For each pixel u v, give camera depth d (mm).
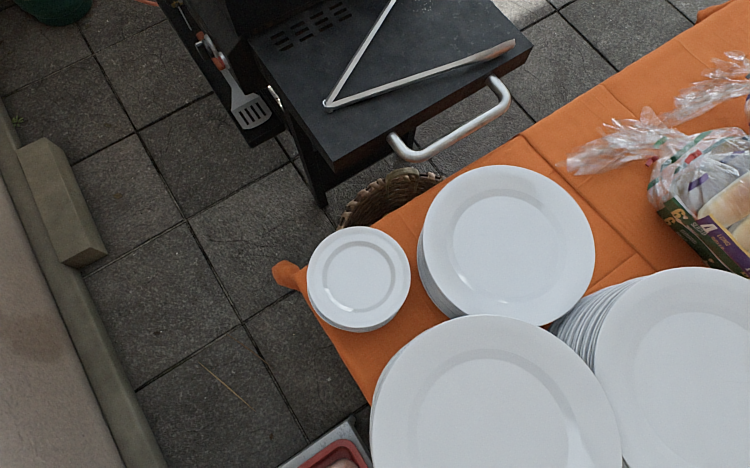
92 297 1450
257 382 1364
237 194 1568
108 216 1542
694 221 654
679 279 538
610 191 803
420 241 688
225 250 1501
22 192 1511
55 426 1092
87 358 1334
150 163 1608
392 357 688
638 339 527
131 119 1668
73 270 1444
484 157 825
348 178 1500
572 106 857
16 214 1487
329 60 766
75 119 1668
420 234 753
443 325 482
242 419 1330
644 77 883
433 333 480
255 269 1480
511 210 678
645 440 487
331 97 737
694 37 913
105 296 1451
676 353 524
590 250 642
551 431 461
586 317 579
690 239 749
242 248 1503
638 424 493
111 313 1433
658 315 535
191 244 1508
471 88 775
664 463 479
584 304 634
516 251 657
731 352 524
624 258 764
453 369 481
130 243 1510
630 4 1847
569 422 462
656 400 507
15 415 999
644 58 895
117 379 1318
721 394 509
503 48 743
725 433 496
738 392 510
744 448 491
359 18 796
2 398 993
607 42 1782
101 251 1459
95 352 1340
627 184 807
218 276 1479
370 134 719
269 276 1472
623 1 1853
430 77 754
